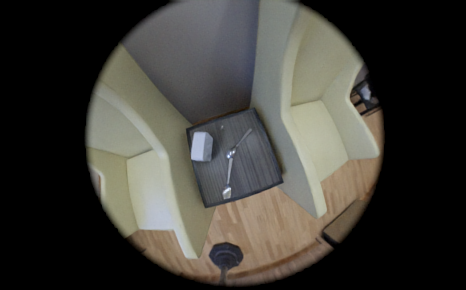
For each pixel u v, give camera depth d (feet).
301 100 1.732
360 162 2.697
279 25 0.514
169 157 1.121
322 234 2.045
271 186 1.262
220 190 1.267
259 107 1.798
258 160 1.372
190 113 2.379
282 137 1.318
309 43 0.679
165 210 1.305
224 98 2.279
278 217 2.422
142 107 0.780
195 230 0.913
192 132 1.507
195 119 2.751
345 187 2.483
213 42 0.967
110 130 0.794
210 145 1.272
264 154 1.393
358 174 2.559
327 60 0.859
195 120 2.804
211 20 0.689
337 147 1.552
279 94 1.058
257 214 2.487
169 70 1.112
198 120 2.868
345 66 1.069
